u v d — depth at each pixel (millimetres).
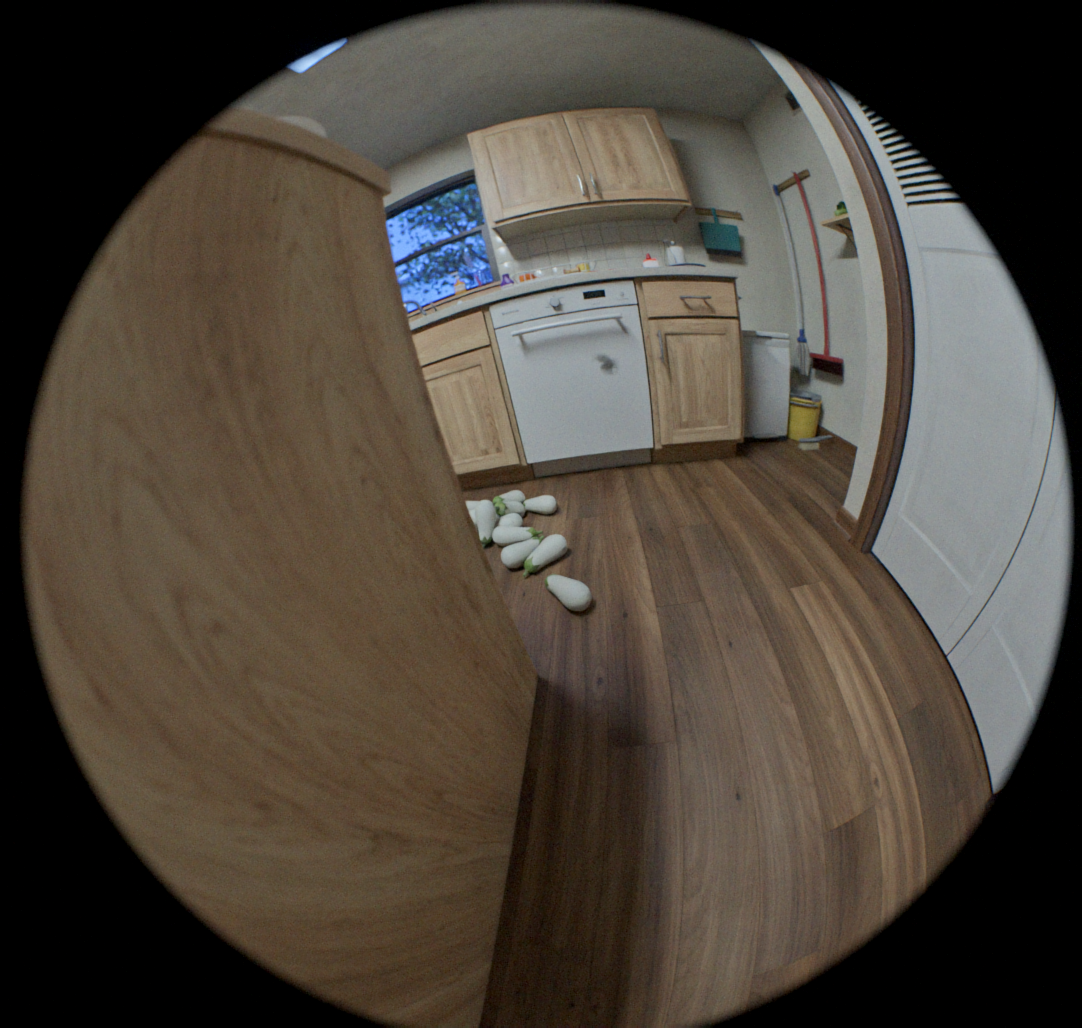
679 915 143
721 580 728
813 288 919
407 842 143
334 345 166
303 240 104
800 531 788
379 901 76
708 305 897
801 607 570
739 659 527
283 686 110
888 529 505
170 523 61
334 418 176
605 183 794
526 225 1080
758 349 1162
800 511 869
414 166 854
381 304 214
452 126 608
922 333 205
